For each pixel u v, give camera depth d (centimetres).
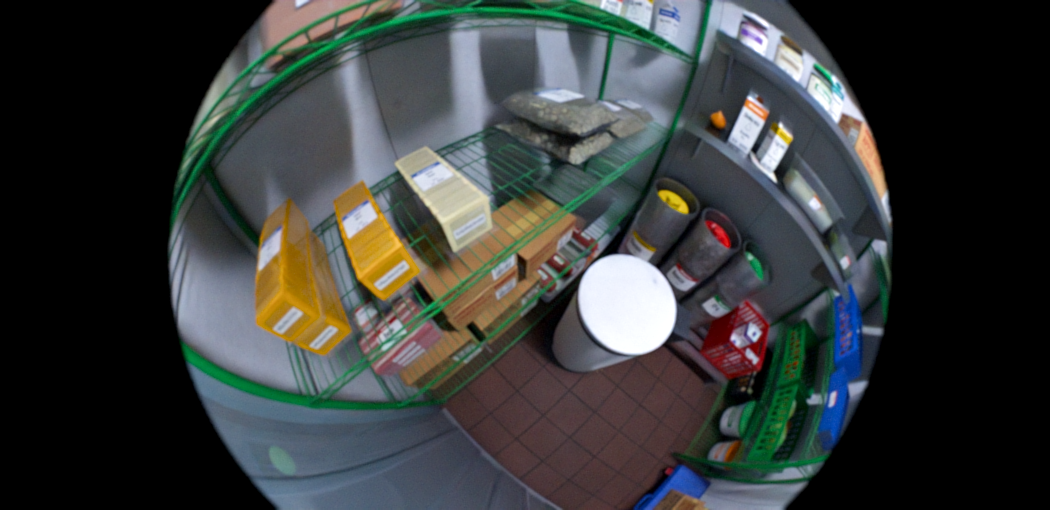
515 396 105.2
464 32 39.0
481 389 106.4
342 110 33.1
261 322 13.9
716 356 88.1
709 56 45.9
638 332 58.9
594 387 108.4
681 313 64.3
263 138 18.6
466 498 47.2
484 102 62.6
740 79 42.2
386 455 40.4
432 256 56.8
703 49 45.4
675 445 81.9
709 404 94.1
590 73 83.2
